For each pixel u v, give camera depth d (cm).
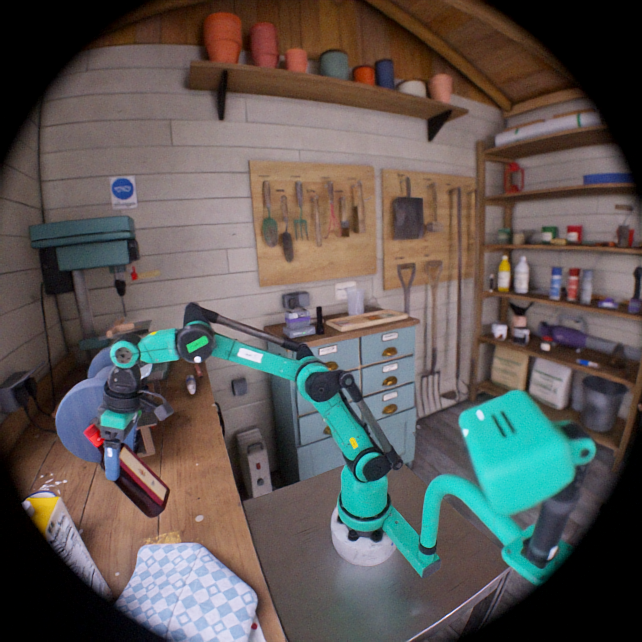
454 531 60.3
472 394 246.9
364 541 55.9
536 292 207.8
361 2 156.6
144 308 140.6
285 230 156.7
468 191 211.1
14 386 73.0
